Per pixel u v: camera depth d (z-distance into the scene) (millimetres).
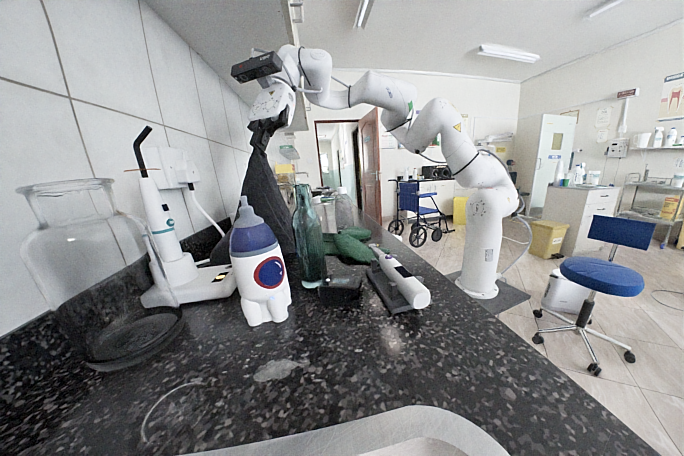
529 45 2657
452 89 3785
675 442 569
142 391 161
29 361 158
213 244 556
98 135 264
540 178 3210
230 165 749
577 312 1278
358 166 5059
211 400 156
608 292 823
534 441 114
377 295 289
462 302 259
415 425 132
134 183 326
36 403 142
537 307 1412
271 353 202
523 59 2957
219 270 340
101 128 268
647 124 2266
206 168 576
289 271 382
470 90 3857
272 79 437
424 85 3665
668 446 564
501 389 149
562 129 3016
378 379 169
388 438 126
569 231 2073
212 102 641
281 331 232
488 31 2399
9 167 163
